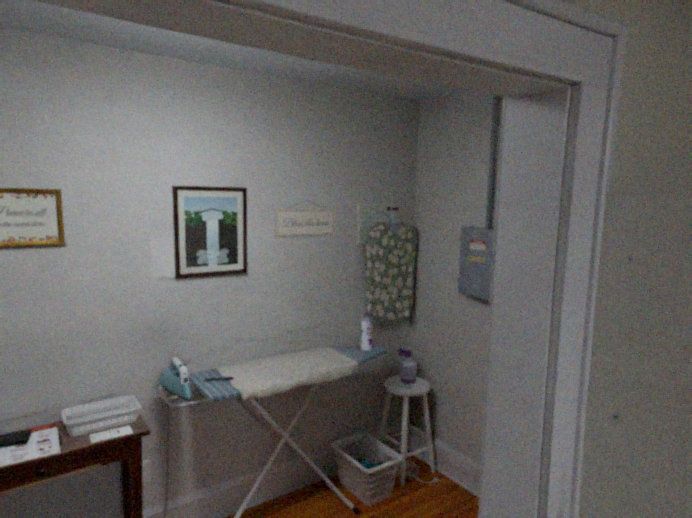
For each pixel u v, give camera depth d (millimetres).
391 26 624
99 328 2374
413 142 3340
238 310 2767
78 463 2113
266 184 2766
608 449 975
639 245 902
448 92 3055
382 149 3198
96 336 2371
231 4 529
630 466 944
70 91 2189
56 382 2302
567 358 965
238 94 2612
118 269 2387
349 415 3324
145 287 2468
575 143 887
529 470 1005
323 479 2908
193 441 2716
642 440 923
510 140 989
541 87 888
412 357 3287
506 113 999
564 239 915
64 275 2263
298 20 575
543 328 956
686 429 864
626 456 948
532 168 953
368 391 3394
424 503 3021
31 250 2181
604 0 910
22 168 2127
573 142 890
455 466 3251
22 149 2119
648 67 1027
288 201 2858
